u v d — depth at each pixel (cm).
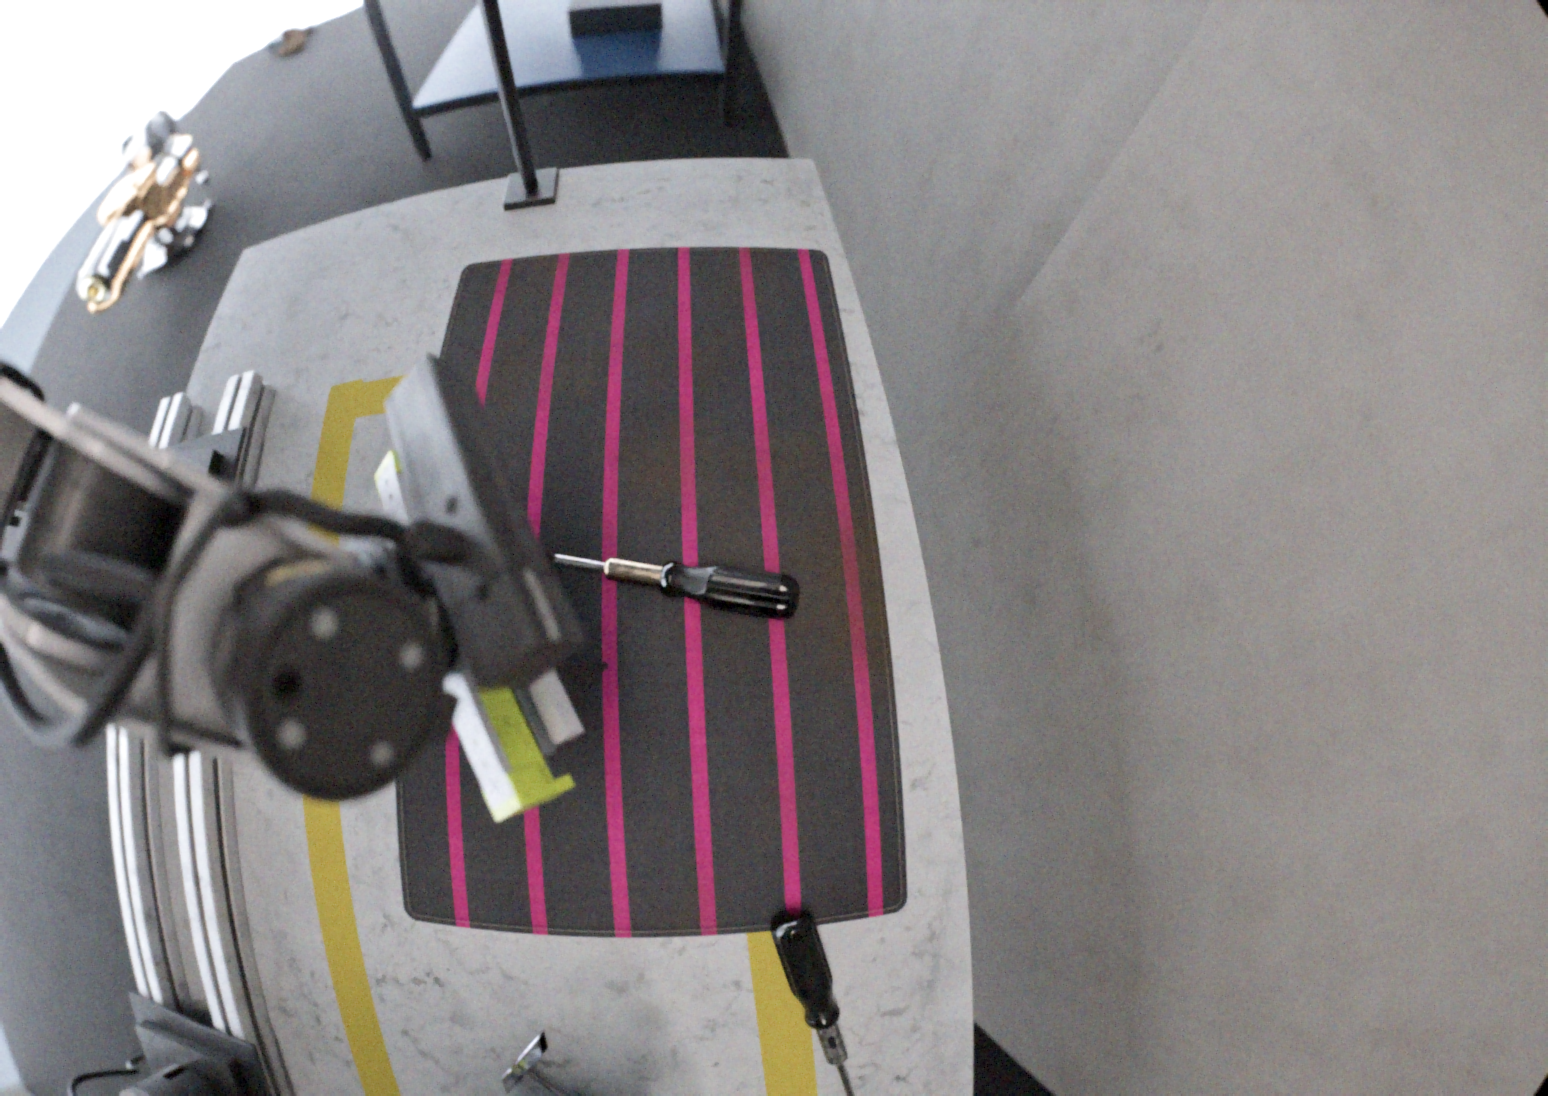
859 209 112.1
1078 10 35.1
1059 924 48.9
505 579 15.3
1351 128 12.5
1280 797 24.1
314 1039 26.6
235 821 31.8
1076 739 49.8
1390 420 16.2
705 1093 29.1
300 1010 27.3
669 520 42.1
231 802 32.0
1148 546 39.4
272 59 205.3
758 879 34.6
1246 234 23.7
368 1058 26.9
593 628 39.2
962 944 33.7
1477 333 9.2
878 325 112.9
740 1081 29.6
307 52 202.9
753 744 37.5
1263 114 18.3
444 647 20.7
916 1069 30.2
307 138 166.0
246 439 40.2
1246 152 21.0
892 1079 29.9
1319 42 11.4
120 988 64.3
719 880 34.5
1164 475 36.7
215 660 8.7
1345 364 18.7
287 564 11.9
